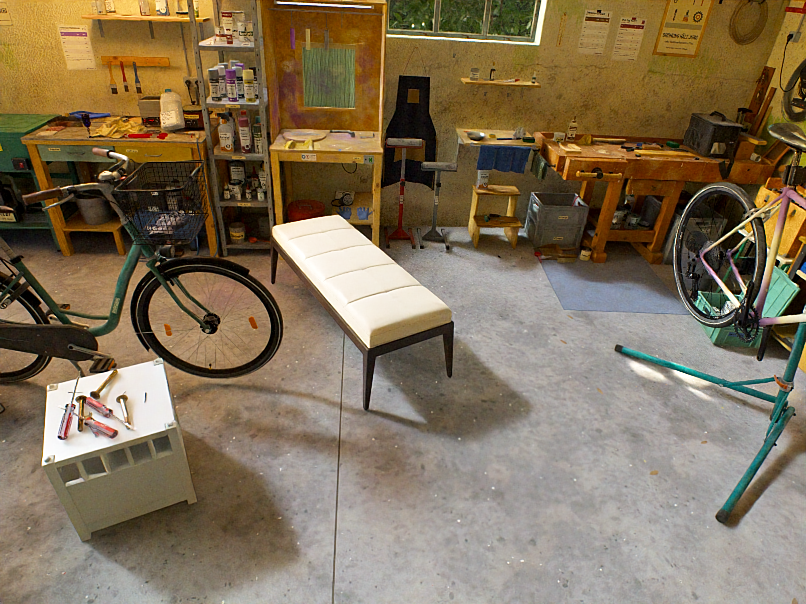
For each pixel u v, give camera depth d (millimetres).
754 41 3804
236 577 1818
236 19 3315
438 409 2596
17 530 1909
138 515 1960
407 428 2475
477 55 3748
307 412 2528
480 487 2207
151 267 2220
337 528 2007
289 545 1935
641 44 3772
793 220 3023
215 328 2449
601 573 1902
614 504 2165
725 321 2267
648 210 4334
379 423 2493
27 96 3677
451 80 3833
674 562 1951
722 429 2574
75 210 3924
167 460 1894
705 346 3182
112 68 3620
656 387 2826
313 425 2458
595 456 2386
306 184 4201
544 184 4343
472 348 3040
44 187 3421
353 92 3670
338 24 3440
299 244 3038
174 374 2705
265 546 1925
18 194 3869
